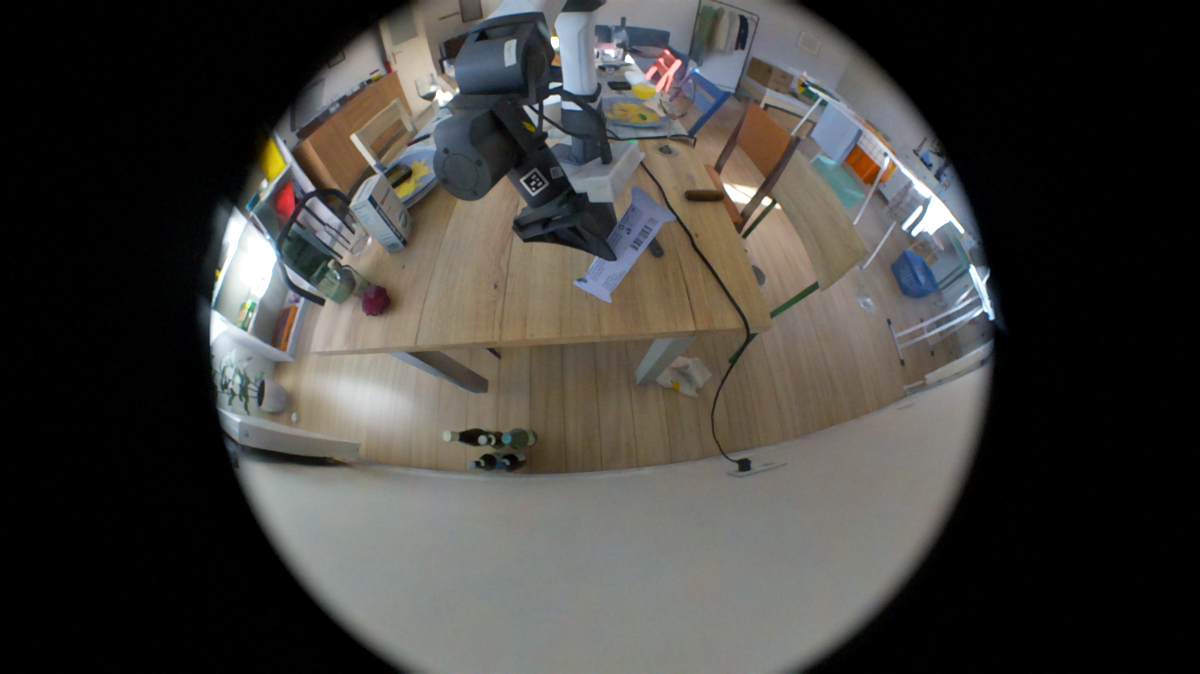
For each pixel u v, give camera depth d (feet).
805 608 0.294
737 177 5.769
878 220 6.115
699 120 2.829
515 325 1.241
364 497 1.273
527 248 1.425
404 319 1.230
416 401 3.379
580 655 0.307
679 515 1.263
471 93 0.530
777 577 0.475
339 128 3.344
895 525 0.393
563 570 0.739
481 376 3.333
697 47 6.972
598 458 3.243
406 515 1.142
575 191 0.822
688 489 1.843
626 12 5.932
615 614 0.468
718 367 3.778
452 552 0.795
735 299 1.352
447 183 0.586
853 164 3.791
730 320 1.300
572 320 1.262
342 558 0.448
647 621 0.424
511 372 3.629
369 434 3.109
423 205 1.583
